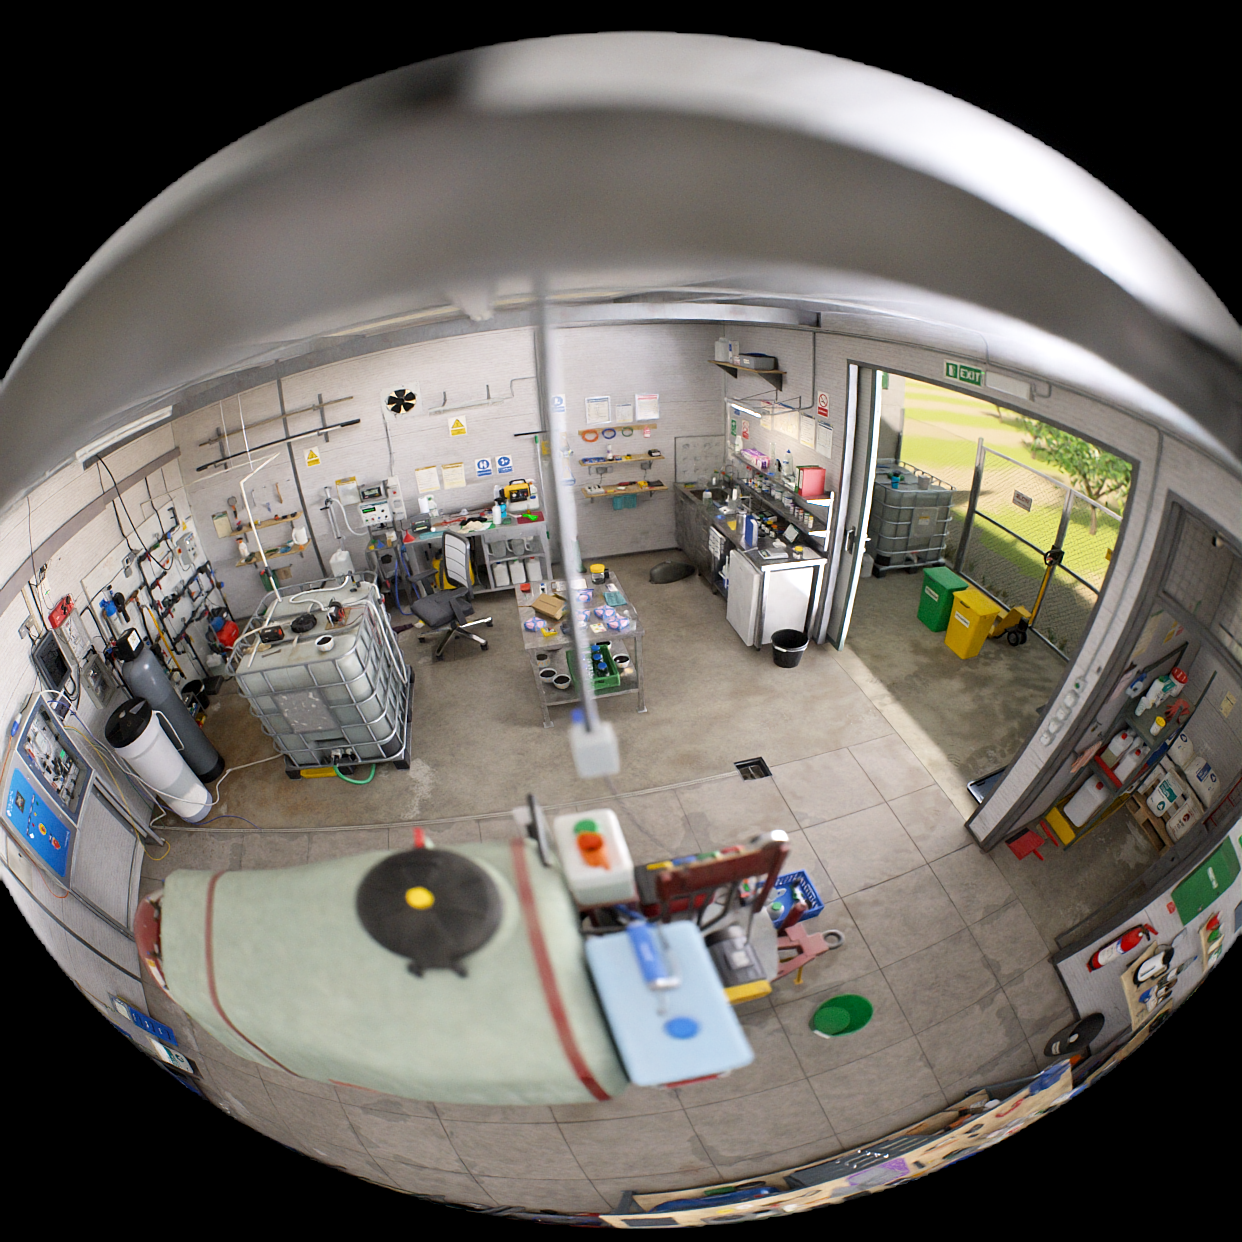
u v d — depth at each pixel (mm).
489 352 4477
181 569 4203
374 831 3088
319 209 109
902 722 3812
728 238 163
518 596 4043
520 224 144
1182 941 728
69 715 2017
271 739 3776
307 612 3464
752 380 4616
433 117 84
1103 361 222
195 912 1165
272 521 4786
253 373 2565
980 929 2199
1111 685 1753
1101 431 1482
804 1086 1503
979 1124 438
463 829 3154
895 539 5391
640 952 1245
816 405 3755
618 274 168
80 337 80
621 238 157
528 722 4008
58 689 1903
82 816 1690
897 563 5630
